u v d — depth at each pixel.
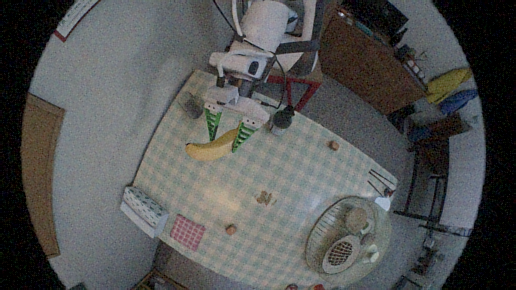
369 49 0.781
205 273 1.118
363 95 1.315
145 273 0.886
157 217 0.428
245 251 0.486
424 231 1.150
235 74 0.235
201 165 0.528
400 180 1.284
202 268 1.126
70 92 0.131
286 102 1.367
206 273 1.118
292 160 0.537
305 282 0.463
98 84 0.212
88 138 0.242
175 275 1.093
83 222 0.240
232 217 0.504
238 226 0.500
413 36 0.460
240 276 0.467
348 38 0.828
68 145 0.170
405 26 0.450
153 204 0.478
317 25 0.194
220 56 0.178
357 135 1.343
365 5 0.530
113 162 0.381
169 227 0.490
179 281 1.081
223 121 0.551
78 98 0.164
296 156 0.539
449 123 0.621
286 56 0.269
